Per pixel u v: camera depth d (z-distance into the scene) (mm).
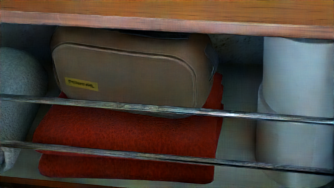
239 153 803
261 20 329
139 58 693
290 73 661
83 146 740
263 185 760
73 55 710
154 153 713
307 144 705
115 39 703
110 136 735
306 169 682
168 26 344
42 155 775
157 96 709
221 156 801
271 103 707
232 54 939
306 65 646
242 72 929
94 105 678
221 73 930
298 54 642
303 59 643
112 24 349
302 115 687
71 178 788
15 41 969
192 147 727
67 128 750
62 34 715
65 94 806
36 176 794
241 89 899
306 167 683
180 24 341
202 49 694
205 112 656
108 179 782
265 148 746
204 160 701
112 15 346
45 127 755
